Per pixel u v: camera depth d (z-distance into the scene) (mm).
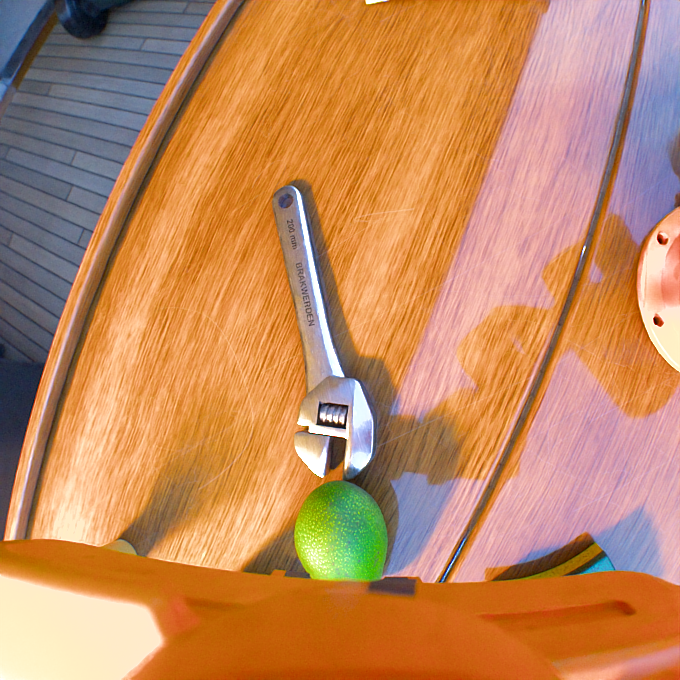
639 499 272
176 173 382
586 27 310
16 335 1304
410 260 326
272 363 342
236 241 360
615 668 68
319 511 269
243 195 363
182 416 356
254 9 386
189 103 388
